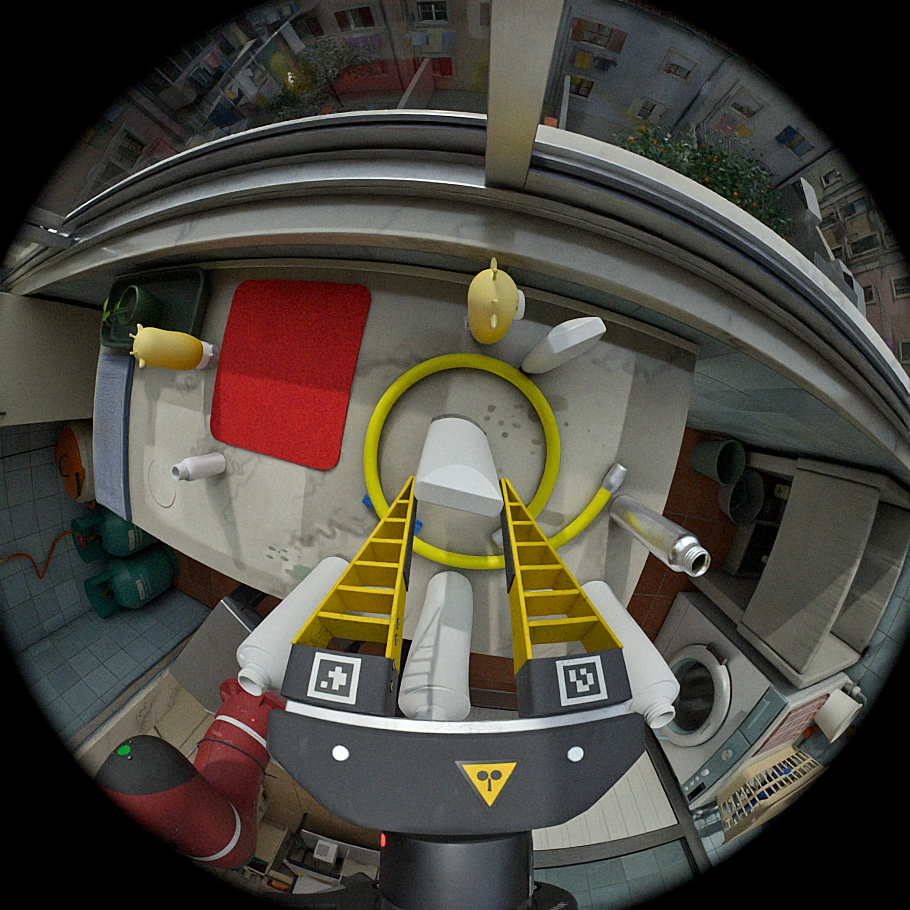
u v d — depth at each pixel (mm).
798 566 610
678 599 1214
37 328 377
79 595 813
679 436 342
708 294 236
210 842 119
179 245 255
